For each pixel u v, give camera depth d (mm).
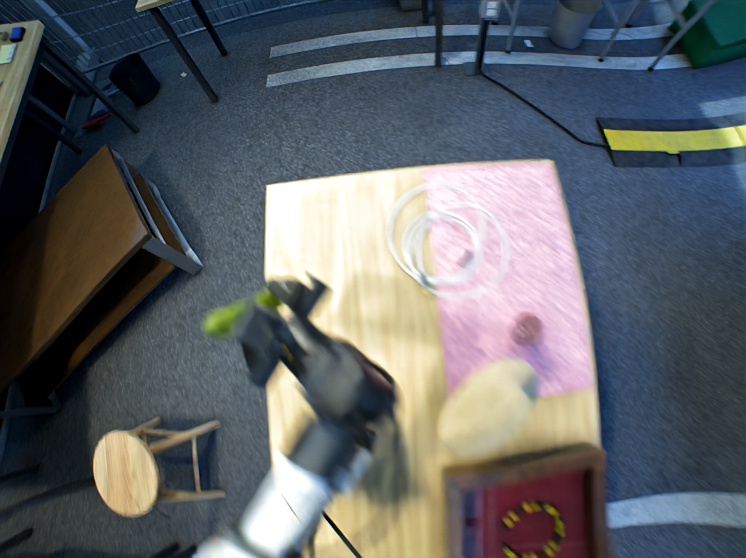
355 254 800
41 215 1364
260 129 1825
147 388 1557
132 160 1908
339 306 776
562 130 1634
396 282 774
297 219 836
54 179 1996
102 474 1034
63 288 1243
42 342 1198
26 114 1601
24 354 1196
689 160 1502
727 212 1424
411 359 733
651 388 1291
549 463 568
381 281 779
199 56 2069
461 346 723
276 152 1774
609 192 1528
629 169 1543
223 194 1752
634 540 1148
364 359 381
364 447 645
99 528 1405
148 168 1870
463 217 788
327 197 841
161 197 1803
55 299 1237
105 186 1335
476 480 579
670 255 1415
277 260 817
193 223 1734
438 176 818
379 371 395
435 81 1780
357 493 678
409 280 772
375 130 1739
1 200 1669
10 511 1024
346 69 1865
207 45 2090
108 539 1388
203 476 1429
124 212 1283
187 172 1819
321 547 654
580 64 1729
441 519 644
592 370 679
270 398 745
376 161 1695
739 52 1589
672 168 1516
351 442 329
